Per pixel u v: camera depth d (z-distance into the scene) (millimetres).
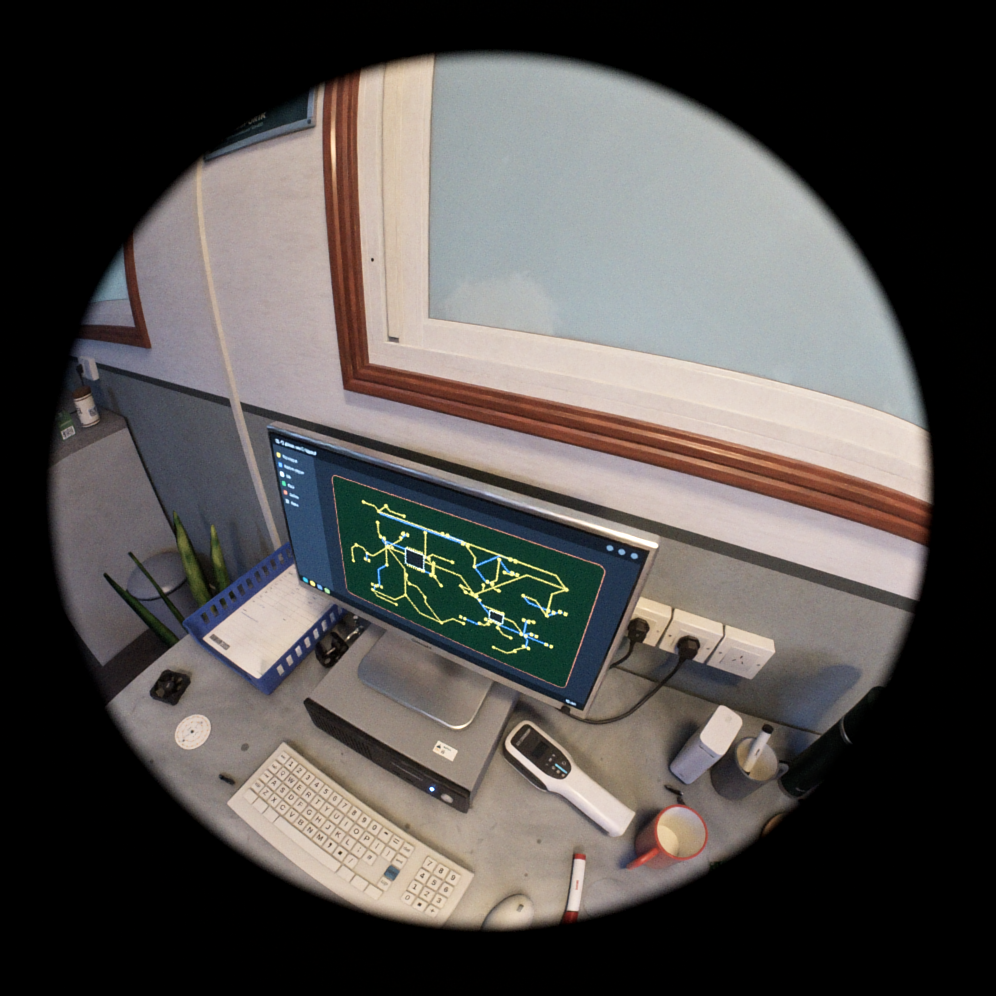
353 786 557
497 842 507
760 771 551
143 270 829
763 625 597
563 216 493
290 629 789
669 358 525
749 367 488
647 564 364
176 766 528
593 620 420
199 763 544
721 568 583
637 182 437
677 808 479
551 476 633
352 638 790
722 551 569
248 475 1042
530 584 436
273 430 511
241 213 628
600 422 540
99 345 1130
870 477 430
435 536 466
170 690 632
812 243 386
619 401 530
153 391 1074
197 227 672
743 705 699
